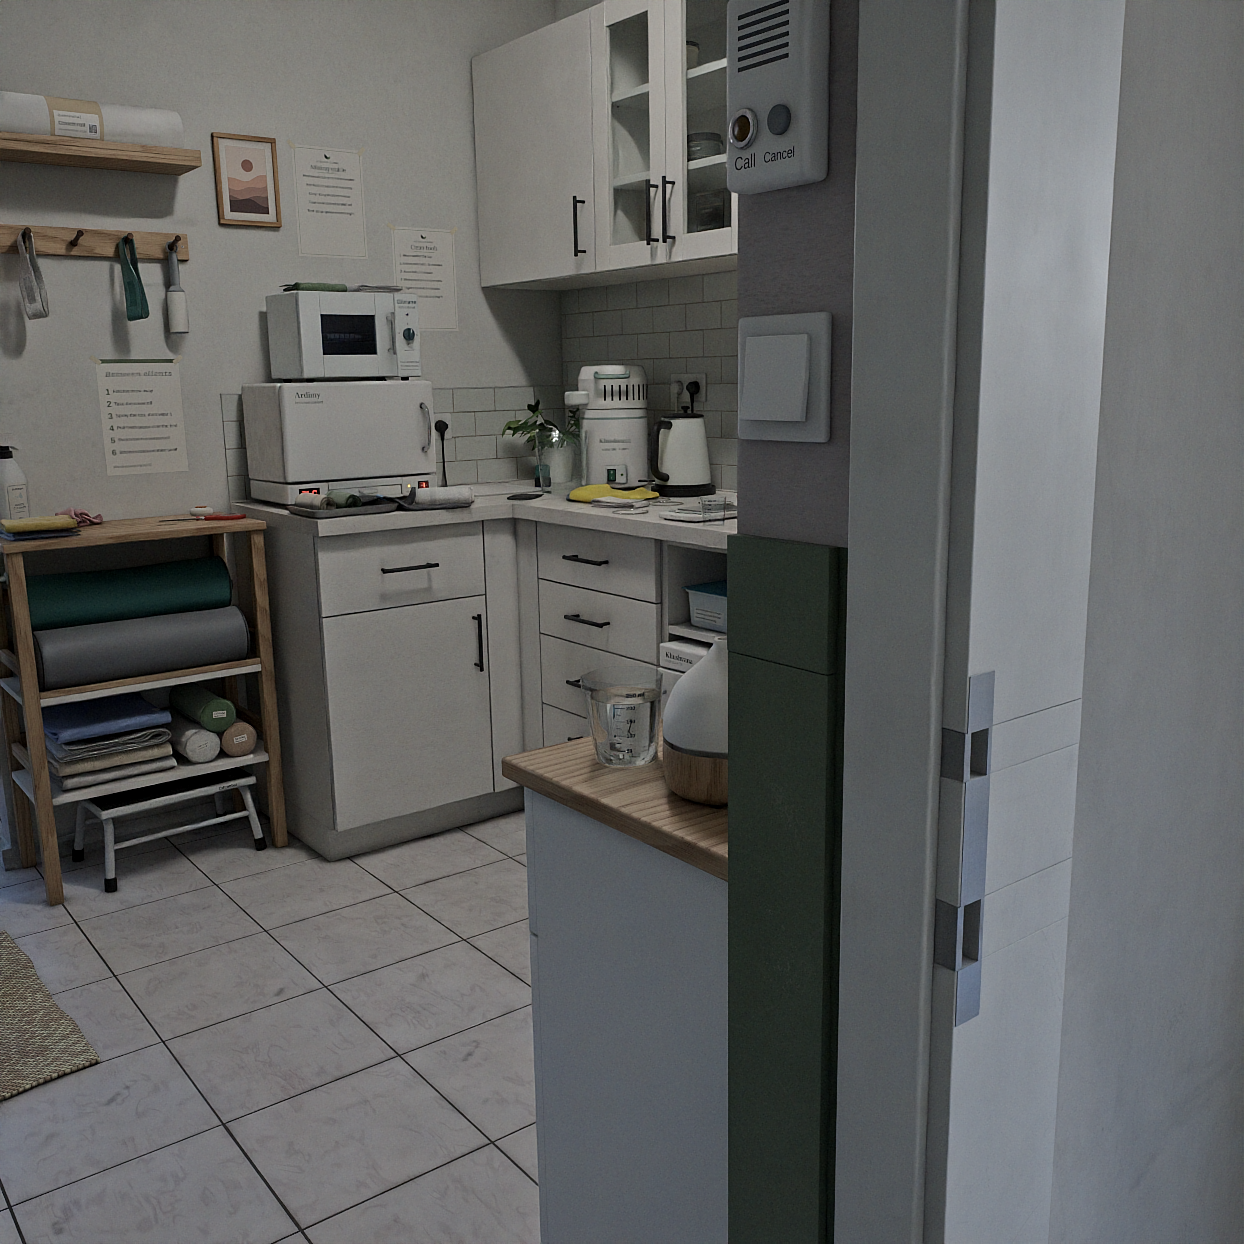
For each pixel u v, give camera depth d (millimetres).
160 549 3241
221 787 3117
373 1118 2034
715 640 1075
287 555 3053
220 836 3311
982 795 724
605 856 1115
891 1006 768
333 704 2987
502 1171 1892
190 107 3117
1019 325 677
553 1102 1257
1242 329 987
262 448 3204
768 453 804
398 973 2529
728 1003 906
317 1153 1945
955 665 704
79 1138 1995
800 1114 858
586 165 3186
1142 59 844
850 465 733
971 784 715
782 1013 858
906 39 658
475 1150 1947
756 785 846
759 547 809
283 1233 1764
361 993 2449
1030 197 666
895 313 689
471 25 3560
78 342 3039
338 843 3127
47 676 2800
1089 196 699
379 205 3471
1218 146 922
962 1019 747
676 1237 1109
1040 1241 852
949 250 656
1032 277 678
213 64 3136
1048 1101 829
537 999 1258
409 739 3135
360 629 3001
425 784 3185
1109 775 965
